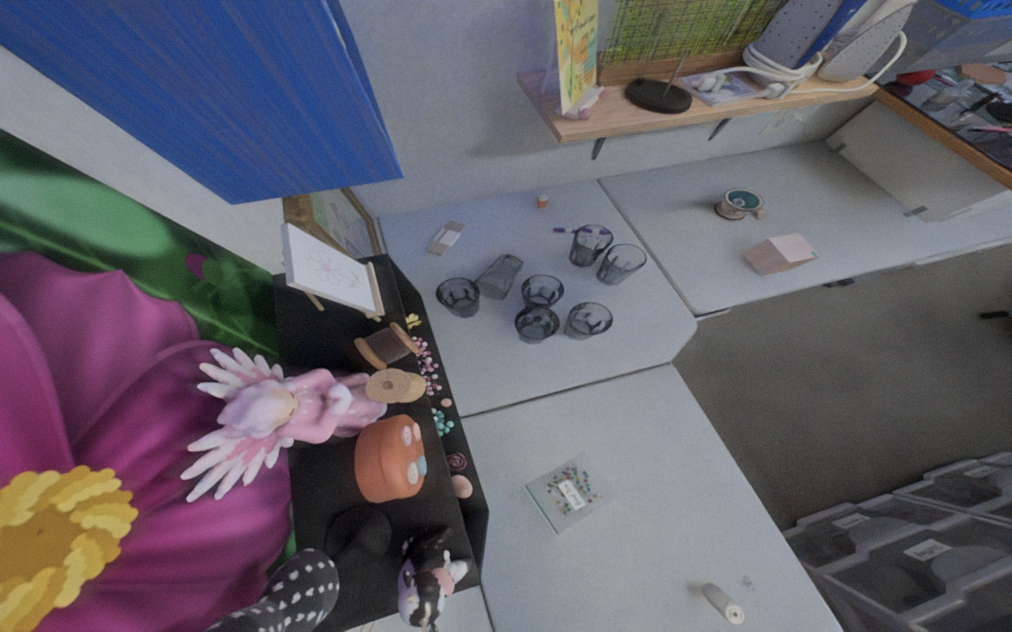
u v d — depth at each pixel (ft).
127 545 0.340
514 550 1.745
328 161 0.784
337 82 0.616
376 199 2.591
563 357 2.243
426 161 2.338
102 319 0.396
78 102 0.538
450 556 0.618
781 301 5.138
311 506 0.649
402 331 0.764
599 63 1.730
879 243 2.783
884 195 3.049
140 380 0.412
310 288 0.570
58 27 0.453
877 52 1.697
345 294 0.669
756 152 3.278
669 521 1.824
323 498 0.655
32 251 0.354
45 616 0.271
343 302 0.665
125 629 0.315
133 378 0.405
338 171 0.820
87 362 0.365
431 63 1.696
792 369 4.632
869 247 2.760
